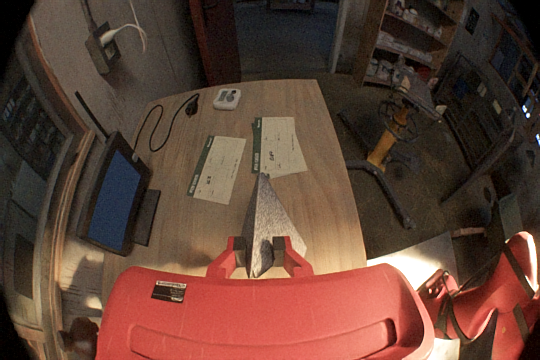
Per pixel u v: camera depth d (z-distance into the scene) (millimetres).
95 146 289
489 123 1462
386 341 61
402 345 53
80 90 209
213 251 312
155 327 62
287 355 63
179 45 715
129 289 75
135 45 386
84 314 171
